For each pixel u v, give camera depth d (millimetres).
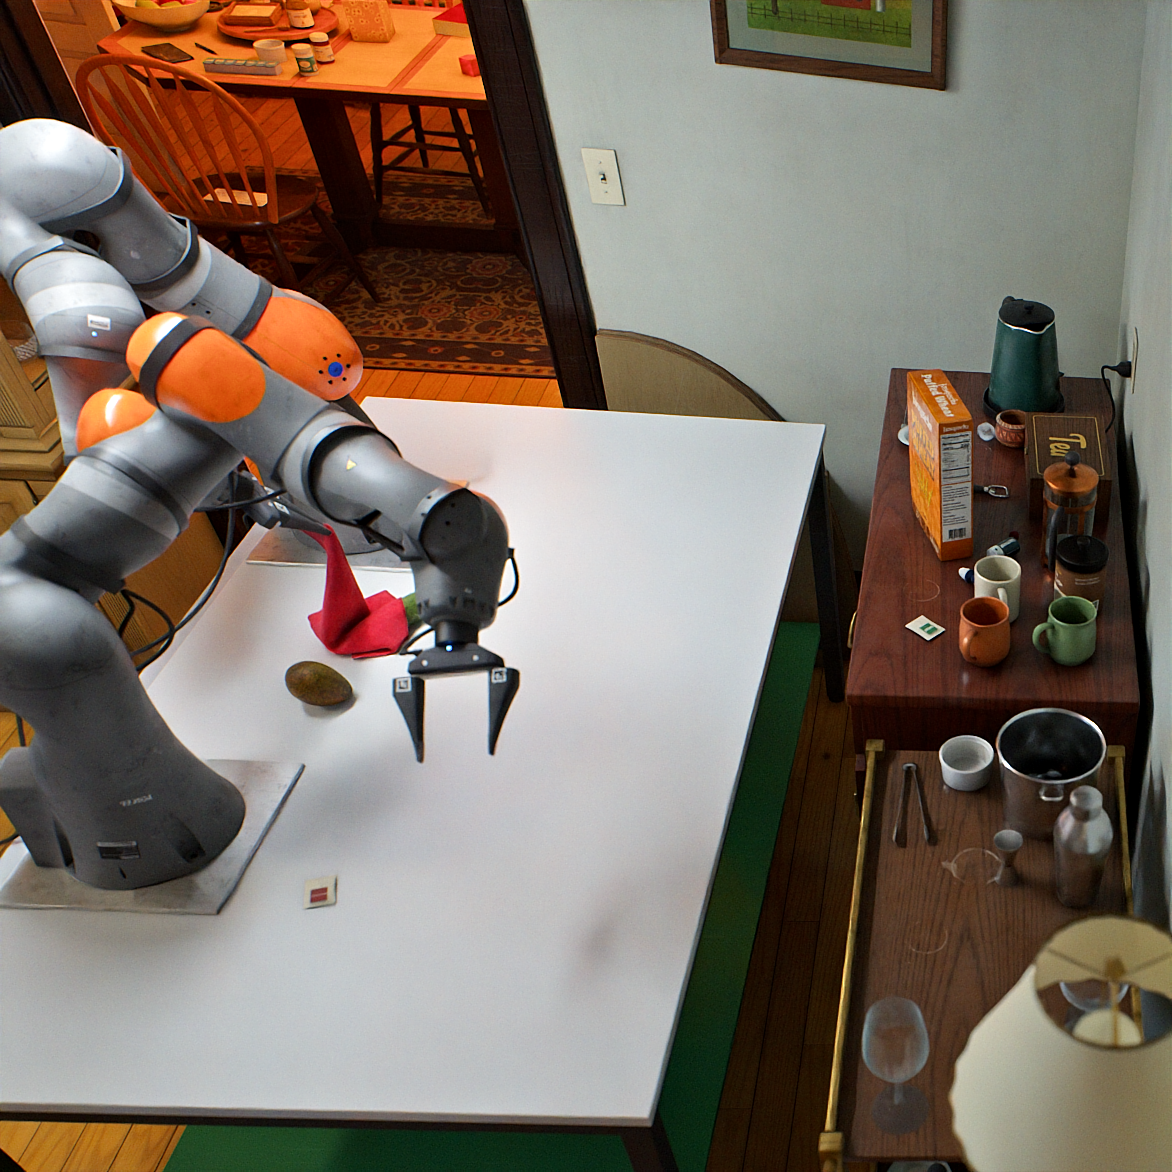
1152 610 2297
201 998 1779
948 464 2309
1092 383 2969
